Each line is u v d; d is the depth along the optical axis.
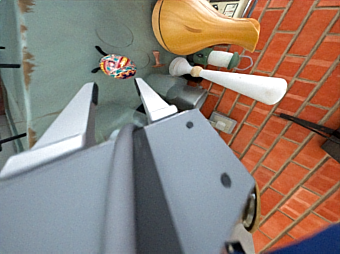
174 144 0.063
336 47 0.305
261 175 0.422
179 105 0.353
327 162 0.333
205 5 0.164
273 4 0.360
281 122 0.378
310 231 0.367
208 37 0.184
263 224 0.434
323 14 0.311
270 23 0.368
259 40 0.387
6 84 0.343
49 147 0.053
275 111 0.383
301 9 0.331
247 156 0.440
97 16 0.130
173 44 0.193
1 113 0.540
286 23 0.349
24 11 0.089
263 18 0.376
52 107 0.130
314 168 0.351
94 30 0.134
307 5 0.324
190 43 0.193
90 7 0.122
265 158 0.411
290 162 0.376
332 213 0.338
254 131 0.420
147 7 0.181
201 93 0.339
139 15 0.175
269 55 0.377
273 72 0.379
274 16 0.362
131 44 0.185
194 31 0.172
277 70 0.370
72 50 0.124
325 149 0.319
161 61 0.279
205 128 0.078
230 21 0.164
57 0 0.101
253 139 0.427
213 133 0.077
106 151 0.051
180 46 0.198
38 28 0.098
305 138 0.354
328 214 0.343
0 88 0.507
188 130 0.073
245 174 0.060
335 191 0.331
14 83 0.242
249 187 0.055
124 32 0.166
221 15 0.170
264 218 0.433
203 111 0.514
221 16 0.169
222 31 0.171
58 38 0.111
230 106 0.454
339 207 0.330
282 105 0.373
